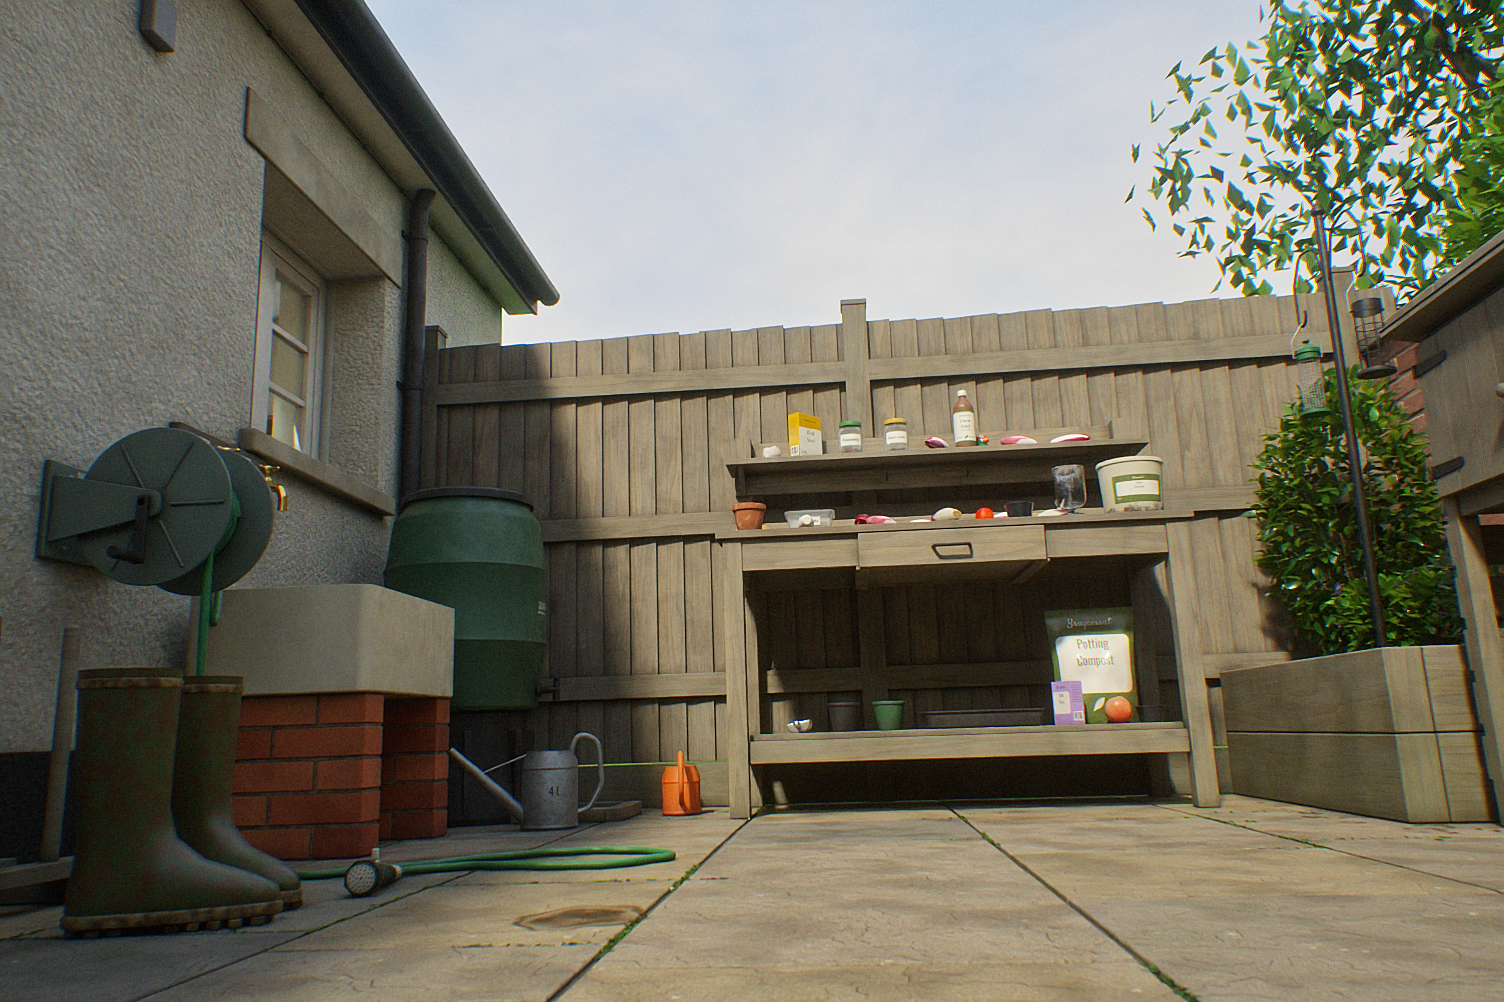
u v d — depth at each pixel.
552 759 3.159
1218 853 2.106
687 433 4.201
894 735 3.354
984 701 3.900
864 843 2.479
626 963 1.255
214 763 1.853
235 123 3.109
